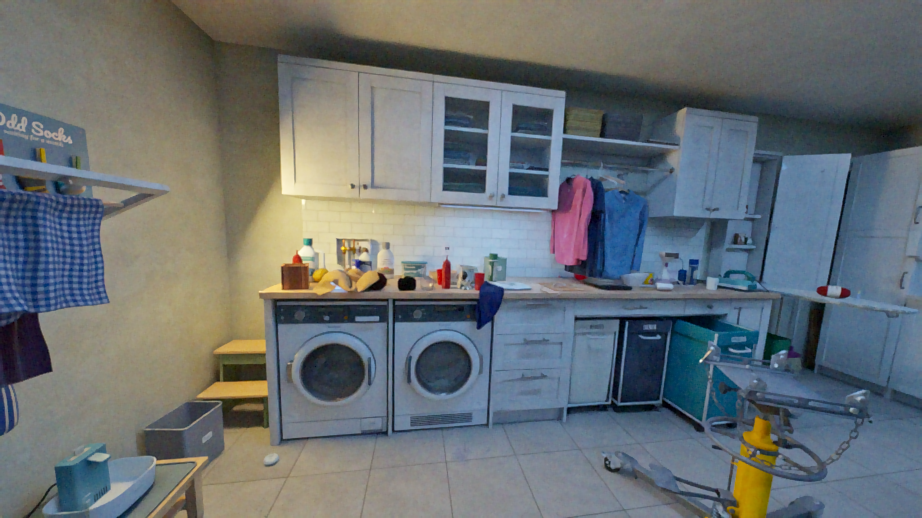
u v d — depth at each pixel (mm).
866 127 2932
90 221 771
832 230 2555
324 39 1889
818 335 3103
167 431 1440
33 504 1061
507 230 2437
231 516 1314
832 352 2901
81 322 1203
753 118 2330
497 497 1460
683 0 1473
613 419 2124
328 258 2229
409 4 1569
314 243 2199
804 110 2620
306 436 1797
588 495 1491
